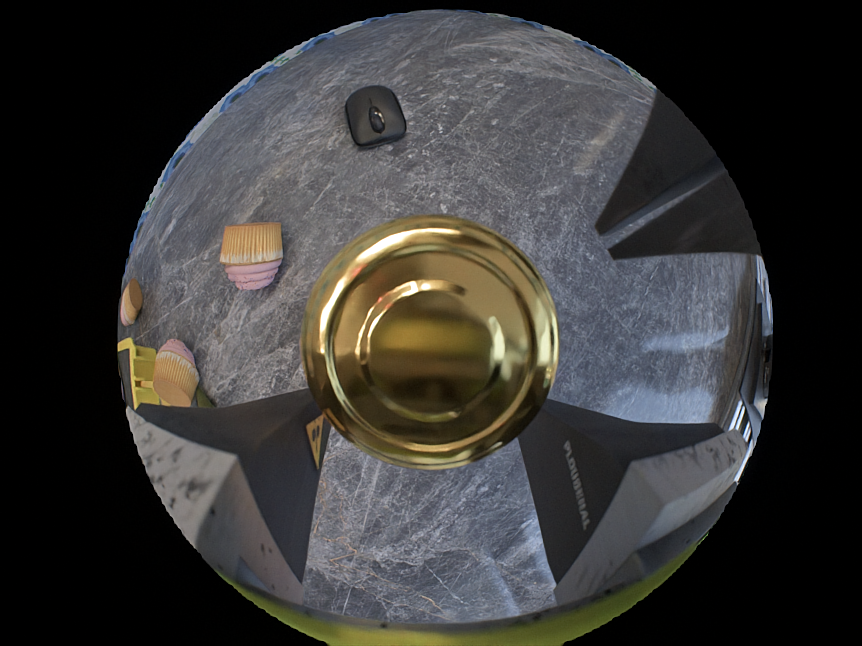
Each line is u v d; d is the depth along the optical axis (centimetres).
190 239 27.1
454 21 32.6
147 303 26.3
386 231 6.1
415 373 6.5
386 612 23.2
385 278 6.2
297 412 5.9
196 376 23.9
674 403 25.9
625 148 29.0
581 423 6.2
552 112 29.2
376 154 28.1
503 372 6.7
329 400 6.4
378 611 23.2
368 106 25.1
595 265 27.2
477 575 24.1
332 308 6.1
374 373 6.4
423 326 6.4
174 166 27.9
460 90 29.3
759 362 21.6
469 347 6.5
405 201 27.5
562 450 6.2
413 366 6.5
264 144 28.4
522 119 28.9
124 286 26.5
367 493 24.9
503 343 6.6
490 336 6.5
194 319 26.2
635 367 26.3
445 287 6.3
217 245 27.0
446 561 24.2
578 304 26.8
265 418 5.2
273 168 28.0
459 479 25.1
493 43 31.1
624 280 27.1
